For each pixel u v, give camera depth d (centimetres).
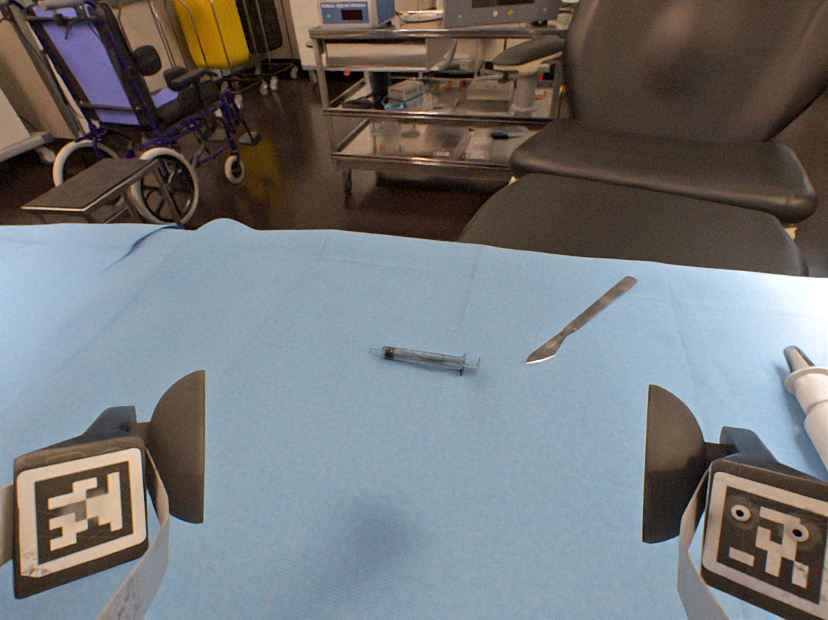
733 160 115.9
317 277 42.7
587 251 86.0
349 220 201.1
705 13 121.2
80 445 7.9
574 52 138.2
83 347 39.1
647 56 131.6
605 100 141.0
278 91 378.1
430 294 39.5
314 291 40.9
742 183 98.8
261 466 27.5
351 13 169.5
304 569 22.8
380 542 23.6
